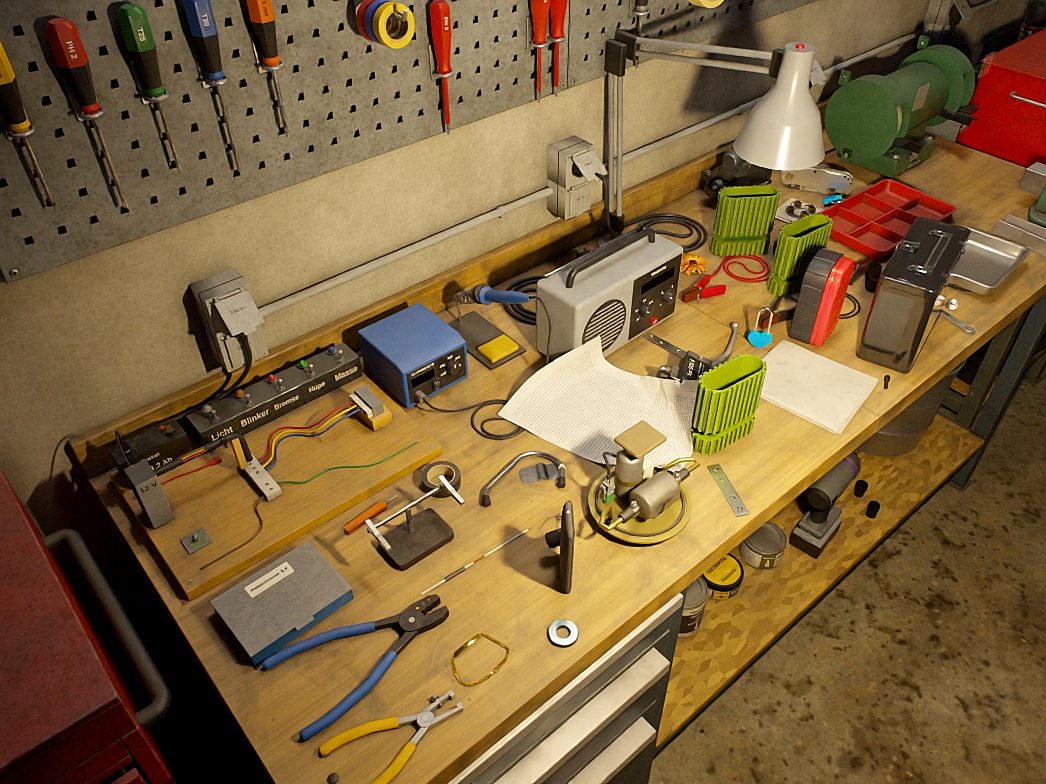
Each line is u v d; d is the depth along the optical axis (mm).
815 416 1322
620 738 1388
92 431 1209
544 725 1139
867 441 2216
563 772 1293
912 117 1845
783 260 1527
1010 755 1836
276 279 1290
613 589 1089
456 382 1388
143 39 956
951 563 2216
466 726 952
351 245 1352
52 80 945
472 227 1484
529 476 1235
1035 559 2226
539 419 1324
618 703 1208
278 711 965
